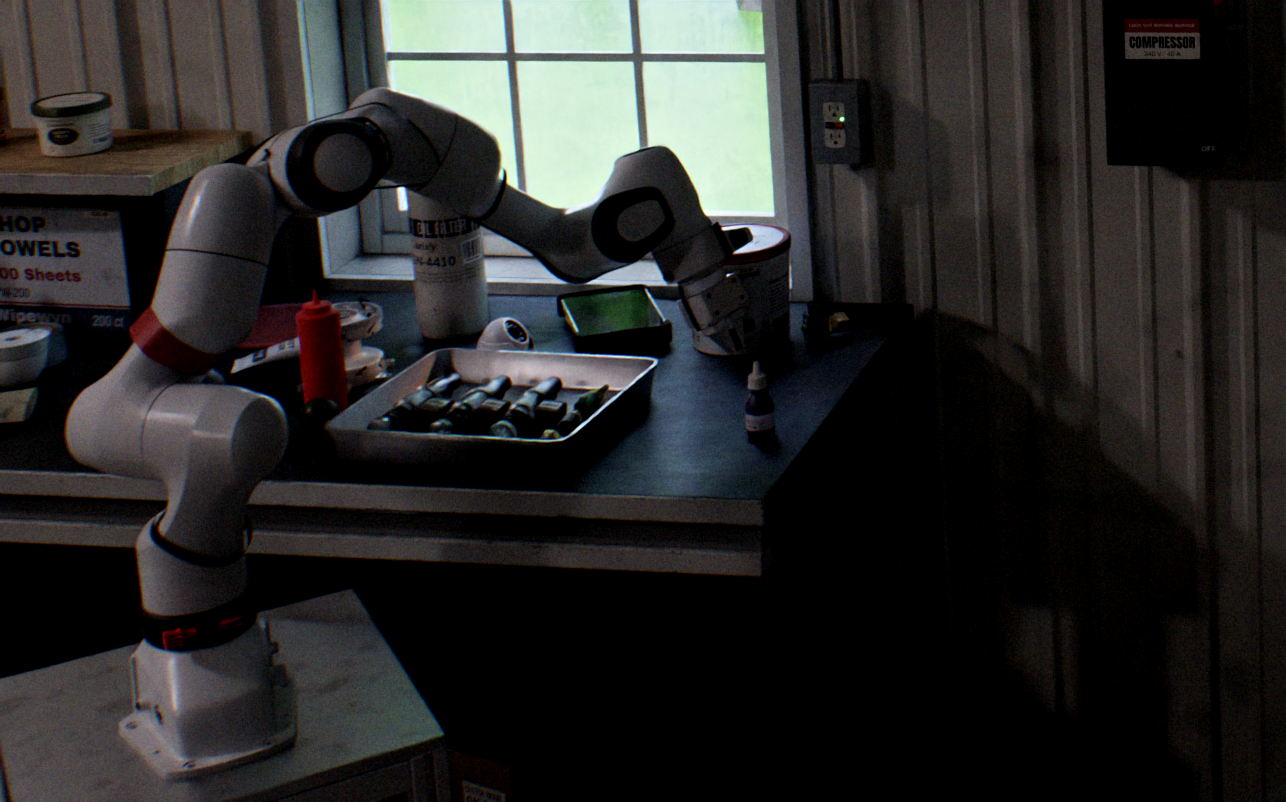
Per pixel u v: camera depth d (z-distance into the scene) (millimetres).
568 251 2735
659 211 2733
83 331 3340
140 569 2356
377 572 3479
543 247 2758
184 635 2324
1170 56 3104
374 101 2534
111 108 3381
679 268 2767
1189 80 3106
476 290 3244
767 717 2783
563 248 2741
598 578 3521
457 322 3230
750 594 2720
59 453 2846
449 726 3268
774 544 3457
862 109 3276
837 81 3279
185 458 2298
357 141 2441
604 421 2830
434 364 3046
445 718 3292
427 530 2727
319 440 2864
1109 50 3117
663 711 3548
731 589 2722
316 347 2886
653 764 2817
